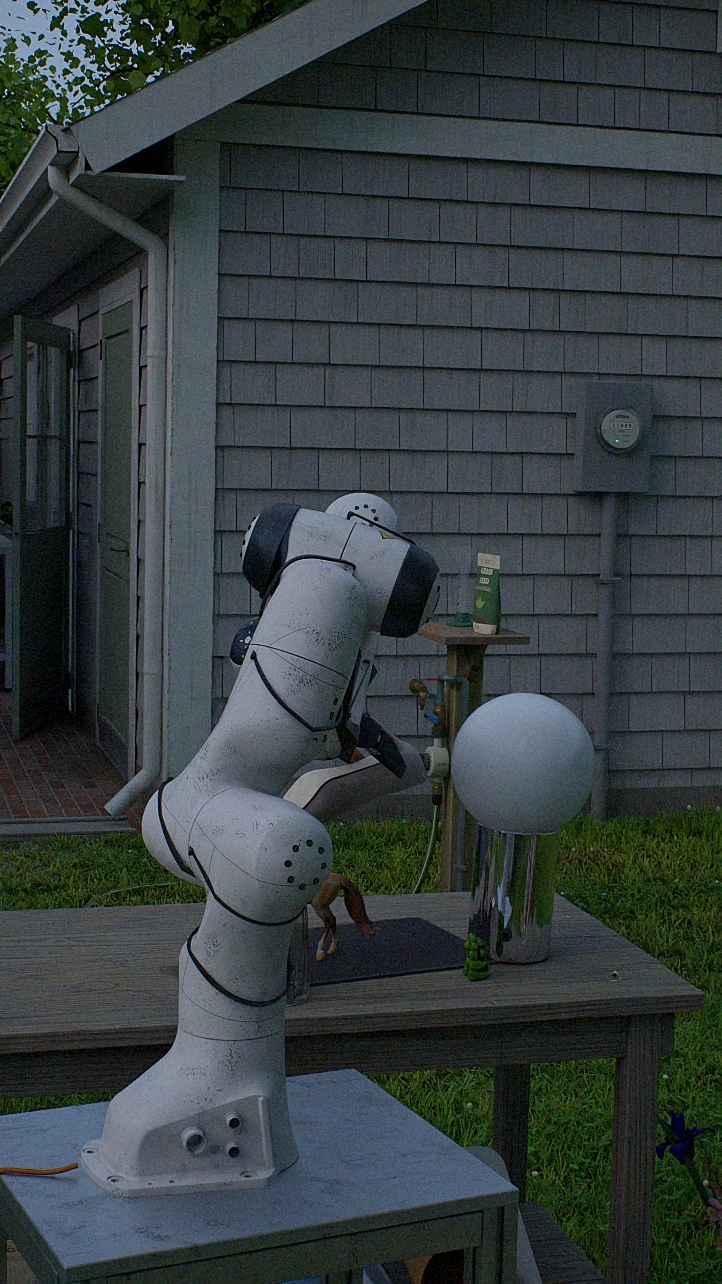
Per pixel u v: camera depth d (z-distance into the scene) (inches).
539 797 96.88
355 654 74.93
